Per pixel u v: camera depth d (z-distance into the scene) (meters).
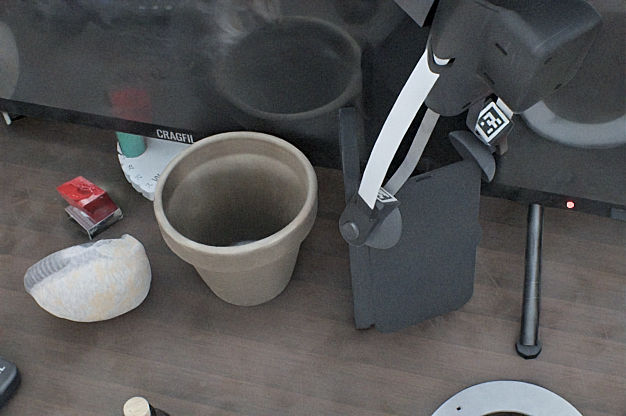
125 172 0.915
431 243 0.742
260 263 0.755
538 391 0.760
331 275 0.845
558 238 0.852
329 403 0.776
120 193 0.913
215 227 0.847
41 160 0.943
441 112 0.579
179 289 0.847
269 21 0.732
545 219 0.864
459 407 0.766
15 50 0.832
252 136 0.808
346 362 0.796
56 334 0.829
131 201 0.907
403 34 0.706
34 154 0.948
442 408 0.757
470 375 0.782
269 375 0.793
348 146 0.704
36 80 0.852
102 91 0.839
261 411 0.776
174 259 0.866
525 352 0.783
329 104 0.777
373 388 0.781
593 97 0.701
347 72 0.747
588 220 0.861
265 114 0.805
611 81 0.686
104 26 0.782
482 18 0.502
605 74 0.683
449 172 0.692
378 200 0.634
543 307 0.813
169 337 0.820
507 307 0.815
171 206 0.796
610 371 0.775
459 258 0.767
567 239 0.851
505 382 0.766
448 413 0.754
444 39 0.522
